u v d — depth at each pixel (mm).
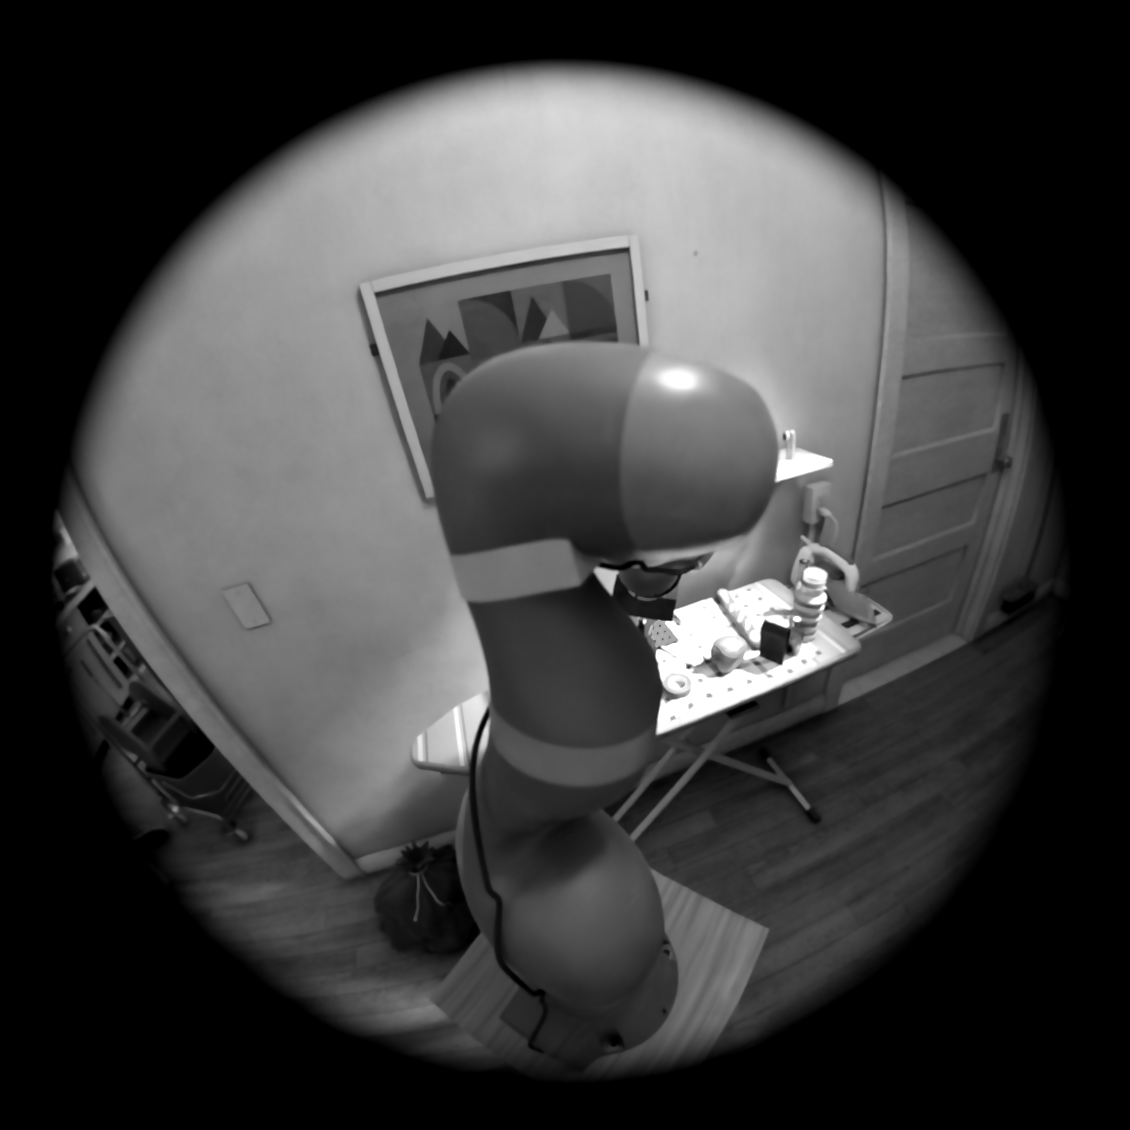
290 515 948
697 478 223
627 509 234
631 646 312
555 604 289
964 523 1726
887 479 1468
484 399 252
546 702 288
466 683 1296
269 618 1041
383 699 1246
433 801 1508
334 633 1110
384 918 1277
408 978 1269
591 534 254
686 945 630
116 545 861
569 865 370
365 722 1269
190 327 728
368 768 1358
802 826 1490
